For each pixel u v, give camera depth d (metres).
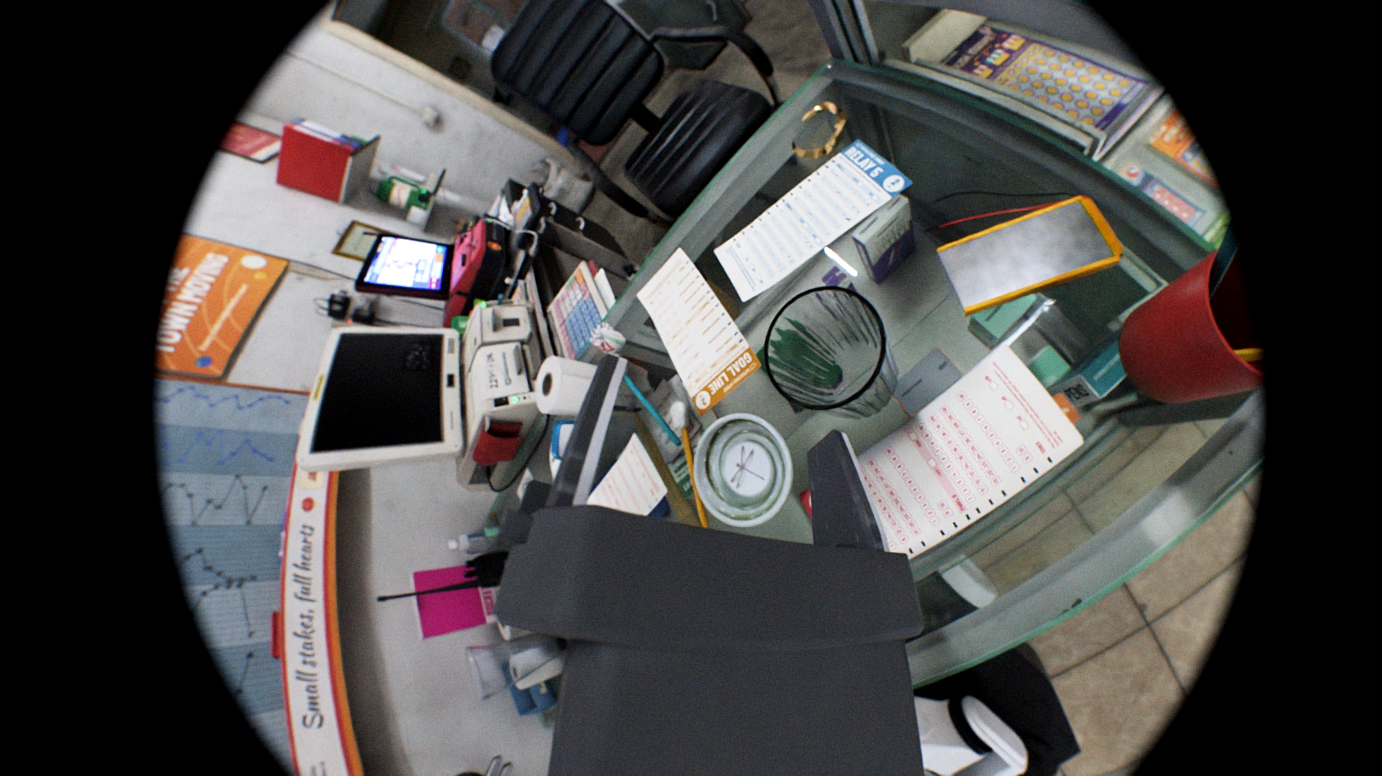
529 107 3.283
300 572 0.354
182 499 0.240
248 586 0.284
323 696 0.271
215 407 0.351
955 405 0.188
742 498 0.277
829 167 0.260
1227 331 0.072
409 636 0.475
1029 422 0.157
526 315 0.665
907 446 0.205
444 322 0.870
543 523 0.059
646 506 0.358
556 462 0.475
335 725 0.257
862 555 0.076
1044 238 0.148
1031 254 0.154
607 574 0.051
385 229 1.096
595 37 0.728
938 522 0.186
